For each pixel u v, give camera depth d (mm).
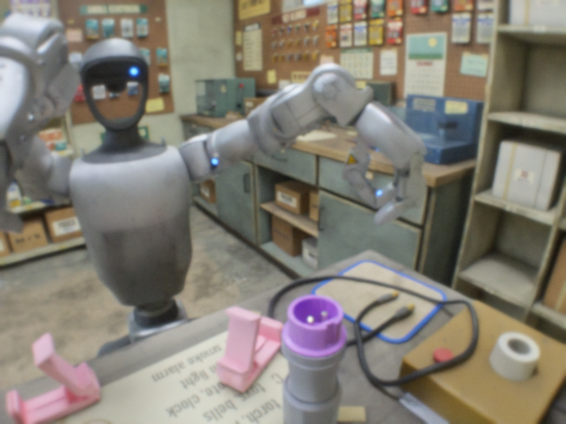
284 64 2644
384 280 617
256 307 557
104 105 2718
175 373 426
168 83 2917
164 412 369
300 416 308
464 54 1504
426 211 1292
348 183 1555
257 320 395
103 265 594
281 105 382
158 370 429
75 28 2381
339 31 2105
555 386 318
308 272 2130
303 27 2362
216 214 3009
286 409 321
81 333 1740
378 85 1914
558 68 1176
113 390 394
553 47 1167
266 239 2488
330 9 2086
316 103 379
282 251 2383
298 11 2353
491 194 1307
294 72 2567
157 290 655
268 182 2341
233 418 366
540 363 352
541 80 1249
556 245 1148
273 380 418
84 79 487
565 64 1149
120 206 559
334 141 1766
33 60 231
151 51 2793
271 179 2347
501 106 1230
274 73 2778
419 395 373
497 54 1103
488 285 1342
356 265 668
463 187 1352
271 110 399
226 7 3046
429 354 385
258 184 2298
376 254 714
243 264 2440
